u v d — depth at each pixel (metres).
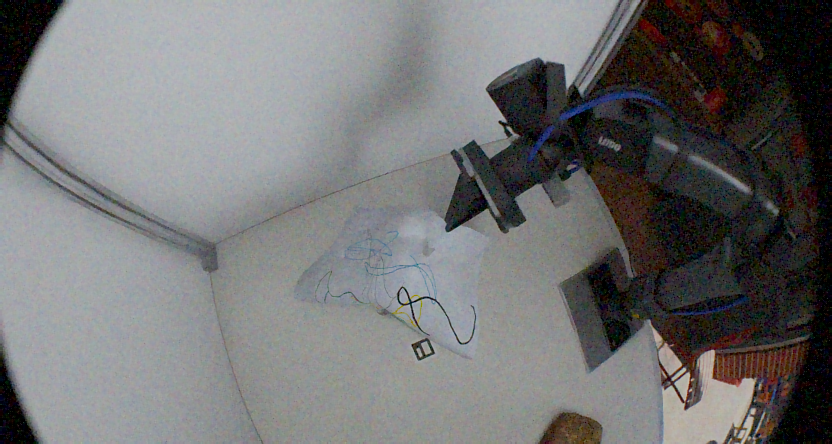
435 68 0.300
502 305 0.452
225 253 0.479
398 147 0.453
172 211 0.322
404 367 0.424
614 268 0.458
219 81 0.191
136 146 0.183
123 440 0.100
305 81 0.250
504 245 0.483
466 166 0.283
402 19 0.213
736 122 0.527
